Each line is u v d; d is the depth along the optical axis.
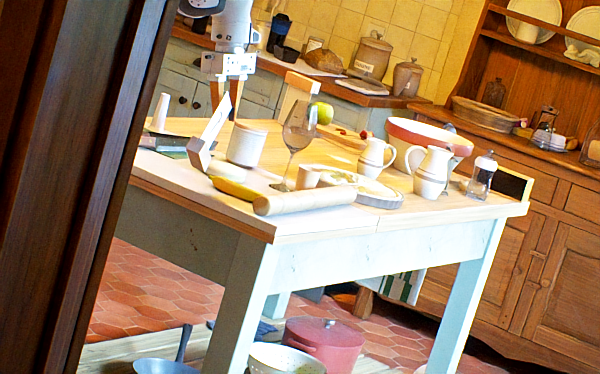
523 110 6.612
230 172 3.838
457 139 4.875
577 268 6.060
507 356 6.204
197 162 3.558
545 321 6.133
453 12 6.763
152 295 5.953
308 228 3.664
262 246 3.606
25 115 1.846
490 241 4.867
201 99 6.711
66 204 1.954
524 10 6.582
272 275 3.676
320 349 4.719
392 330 6.480
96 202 1.987
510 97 6.639
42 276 1.963
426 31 6.826
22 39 1.829
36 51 1.832
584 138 6.485
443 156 4.420
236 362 3.673
